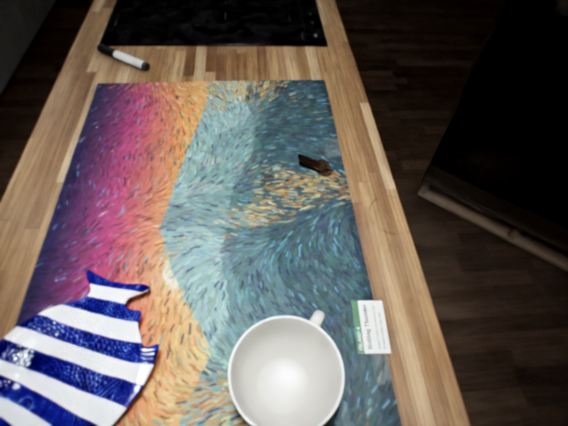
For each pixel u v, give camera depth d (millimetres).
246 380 420
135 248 542
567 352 1414
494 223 1731
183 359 456
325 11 981
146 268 524
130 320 457
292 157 663
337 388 383
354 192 625
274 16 944
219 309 495
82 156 641
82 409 410
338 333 484
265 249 552
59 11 2684
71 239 545
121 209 580
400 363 467
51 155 640
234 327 482
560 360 1395
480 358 1387
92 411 407
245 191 613
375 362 465
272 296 510
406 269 545
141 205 587
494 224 1727
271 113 729
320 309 502
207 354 461
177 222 572
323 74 815
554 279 1597
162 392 433
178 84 769
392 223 592
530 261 1644
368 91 2300
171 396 431
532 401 1306
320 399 409
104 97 734
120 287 481
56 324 458
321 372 426
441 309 1493
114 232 556
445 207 1781
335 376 397
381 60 2508
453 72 2471
